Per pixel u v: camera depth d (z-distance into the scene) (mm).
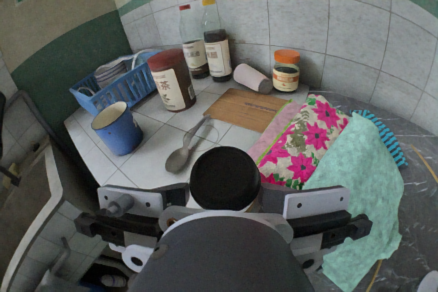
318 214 74
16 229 277
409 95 208
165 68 321
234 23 398
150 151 325
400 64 191
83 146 388
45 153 416
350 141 150
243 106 369
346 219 65
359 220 64
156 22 534
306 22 291
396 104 251
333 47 292
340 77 328
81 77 588
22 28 244
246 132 317
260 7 326
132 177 284
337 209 73
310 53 340
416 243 78
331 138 191
